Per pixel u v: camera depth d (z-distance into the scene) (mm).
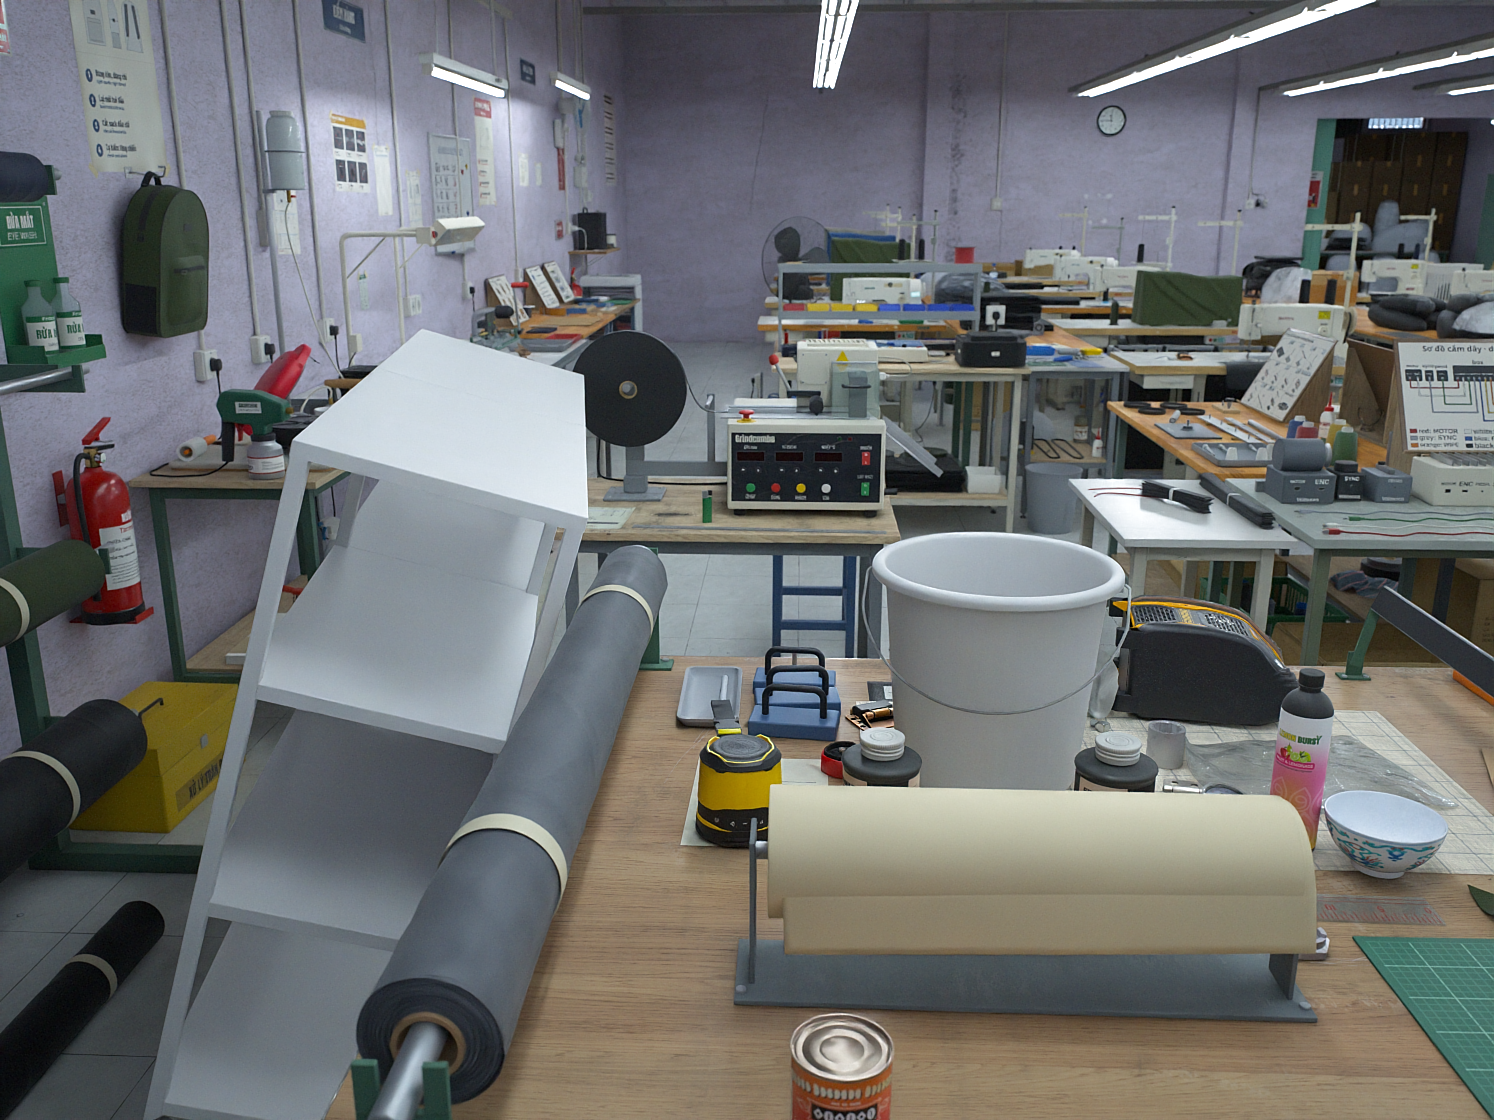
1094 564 1582
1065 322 8226
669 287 13828
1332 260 17560
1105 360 6349
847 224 13546
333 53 5077
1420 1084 1054
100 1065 2376
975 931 1111
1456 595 3877
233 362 4216
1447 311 7285
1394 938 1256
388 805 2271
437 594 2346
